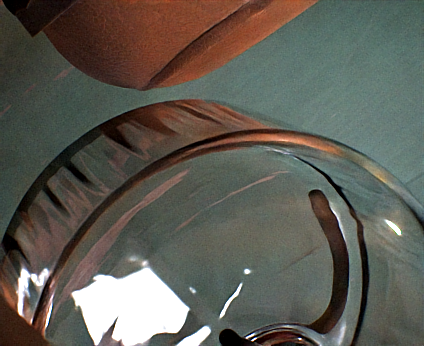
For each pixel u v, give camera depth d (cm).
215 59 27.6
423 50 36.4
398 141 38.0
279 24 27.5
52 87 41.3
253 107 39.2
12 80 41.7
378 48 36.8
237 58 38.6
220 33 26.2
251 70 38.6
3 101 42.3
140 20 25.8
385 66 37.0
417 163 38.1
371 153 38.5
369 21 36.5
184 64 26.9
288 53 37.9
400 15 36.1
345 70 37.5
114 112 41.0
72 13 26.2
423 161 38.0
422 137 37.7
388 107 37.6
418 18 36.0
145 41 26.3
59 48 27.6
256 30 27.0
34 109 42.0
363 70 37.3
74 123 41.7
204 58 27.3
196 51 26.6
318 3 36.8
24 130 42.5
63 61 40.7
